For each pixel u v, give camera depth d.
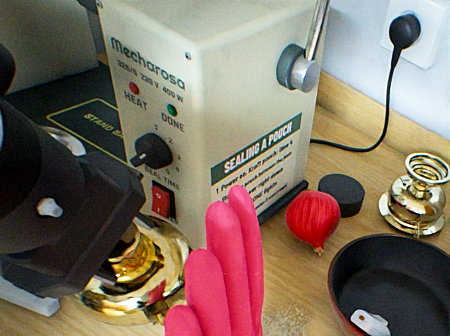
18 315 0.560
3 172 0.299
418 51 0.789
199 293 0.292
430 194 0.768
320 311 0.653
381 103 0.907
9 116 0.306
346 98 0.930
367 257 0.704
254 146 0.597
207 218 0.297
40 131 0.336
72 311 0.576
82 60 0.797
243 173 0.605
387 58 0.860
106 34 0.483
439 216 0.785
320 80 0.938
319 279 0.688
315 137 0.900
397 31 0.754
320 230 0.685
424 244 0.705
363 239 0.681
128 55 0.485
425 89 0.856
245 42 0.495
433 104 0.863
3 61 0.308
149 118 0.523
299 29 0.562
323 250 0.713
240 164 0.590
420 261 0.719
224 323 0.316
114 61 0.499
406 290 0.706
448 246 0.795
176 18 0.466
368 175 0.866
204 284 0.289
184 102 0.486
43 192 0.328
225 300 0.308
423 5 0.750
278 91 0.584
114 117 0.761
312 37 0.547
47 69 0.760
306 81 0.565
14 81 0.732
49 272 0.396
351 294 0.678
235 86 0.513
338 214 0.697
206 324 0.307
